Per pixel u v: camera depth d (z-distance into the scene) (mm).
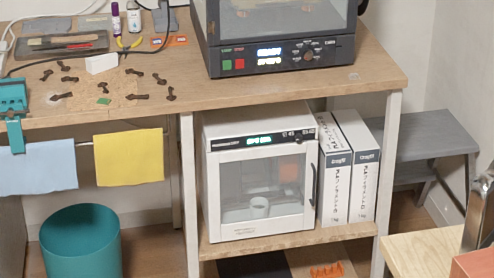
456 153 2069
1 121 1566
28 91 1682
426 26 2368
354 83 1710
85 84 1704
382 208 1928
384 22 2329
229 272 2198
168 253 2363
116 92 1669
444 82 2325
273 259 2247
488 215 1139
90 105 1618
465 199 2251
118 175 1680
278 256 2259
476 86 2116
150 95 1663
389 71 1763
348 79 1727
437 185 2449
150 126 2320
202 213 2020
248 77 1738
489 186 1065
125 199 2423
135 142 1658
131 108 1615
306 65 1744
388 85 1729
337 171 1892
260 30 1750
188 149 1722
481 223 1089
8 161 1616
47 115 1587
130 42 1913
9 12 2063
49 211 2383
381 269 2026
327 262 2236
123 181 1689
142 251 2372
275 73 1756
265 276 2182
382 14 2314
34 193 1661
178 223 2451
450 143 2085
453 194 2259
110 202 2416
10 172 1630
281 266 2220
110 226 2067
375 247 1998
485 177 1075
